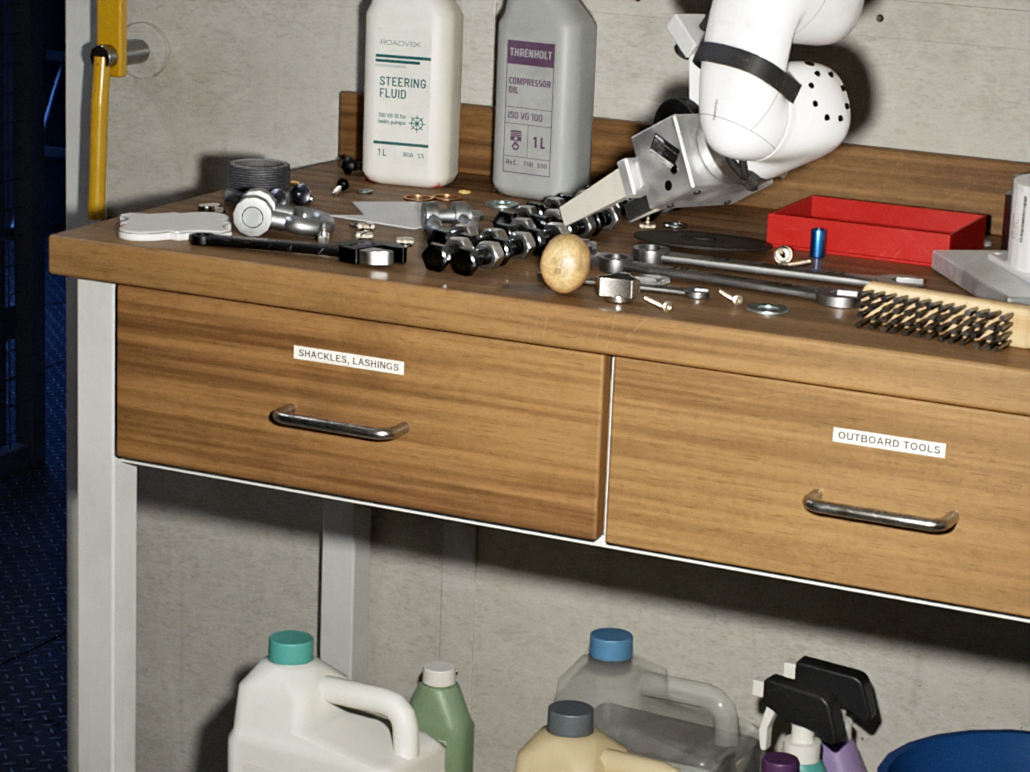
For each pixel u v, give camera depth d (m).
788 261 2.288
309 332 2.216
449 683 2.716
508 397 2.147
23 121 4.565
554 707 2.387
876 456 2.021
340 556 2.808
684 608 2.707
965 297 2.025
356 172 2.673
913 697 2.618
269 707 2.453
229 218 2.360
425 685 2.722
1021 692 2.569
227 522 2.928
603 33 2.618
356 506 2.790
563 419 2.130
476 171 2.686
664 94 2.603
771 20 1.999
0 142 4.618
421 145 2.580
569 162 2.529
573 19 2.502
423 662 2.855
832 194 2.528
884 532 2.030
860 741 2.652
